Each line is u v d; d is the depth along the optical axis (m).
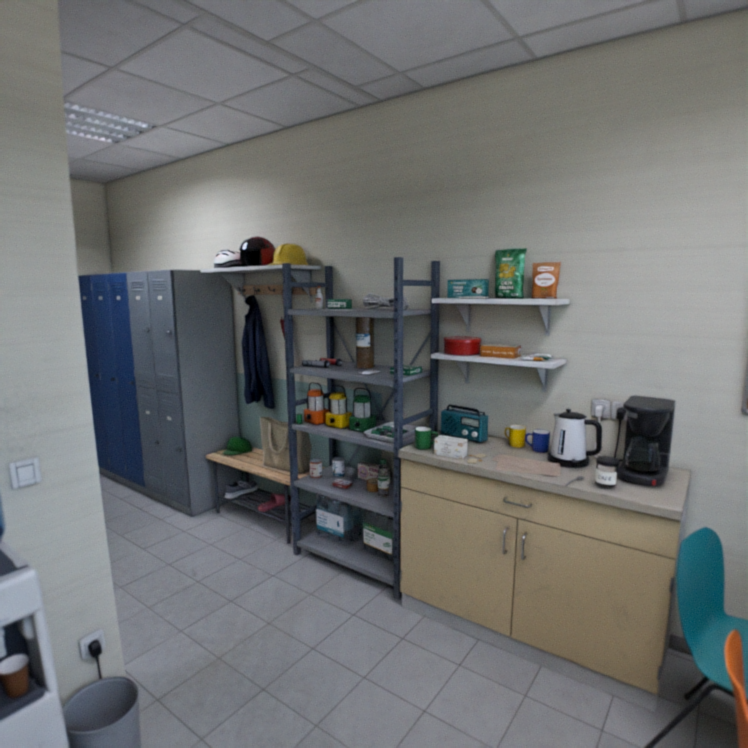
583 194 2.170
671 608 1.900
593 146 2.116
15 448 1.446
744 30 1.745
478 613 2.254
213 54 2.131
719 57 1.804
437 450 2.294
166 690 1.993
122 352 3.813
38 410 1.489
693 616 1.621
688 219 1.948
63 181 1.481
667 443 1.975
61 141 1.464
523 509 2.050
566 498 1.935
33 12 1.360
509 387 2.509
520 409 2.490
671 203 1.975
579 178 2.170
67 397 1.555
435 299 2.441
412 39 2.024
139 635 2.323
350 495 2.764
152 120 2.950
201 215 3.800
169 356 3.415
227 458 3.531
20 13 1.334
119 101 2.634
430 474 2.304
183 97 2.608
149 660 2.161
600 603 1.909
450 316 2.651
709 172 1.882
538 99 2.222
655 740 1.599
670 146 1.947
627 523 1.809
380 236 2.844
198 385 3.531
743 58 1.761
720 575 1.741
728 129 1.824
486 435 2.486
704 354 1.983
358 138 2.837
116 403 3.995
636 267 2.087
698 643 1.598
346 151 2.900
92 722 1.653
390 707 1.917
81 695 1.622
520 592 2.111
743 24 1.744
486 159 2.409
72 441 1.580
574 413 2.151
